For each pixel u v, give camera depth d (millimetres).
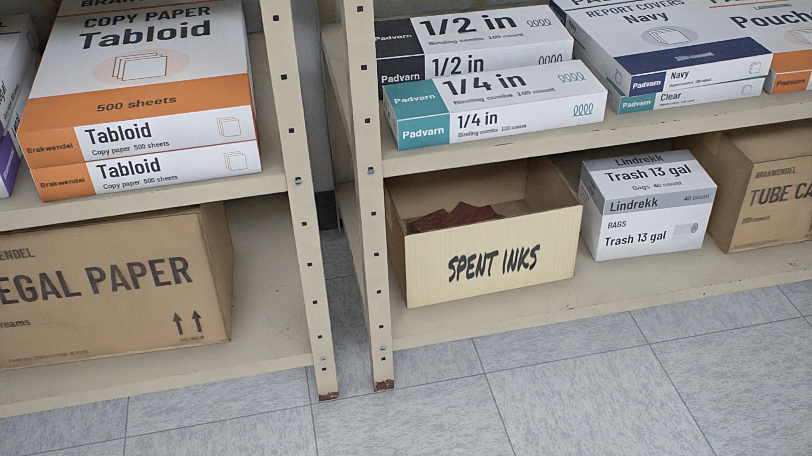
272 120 1157
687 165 1403
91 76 1058
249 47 1347
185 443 1281
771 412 1296
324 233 1693
